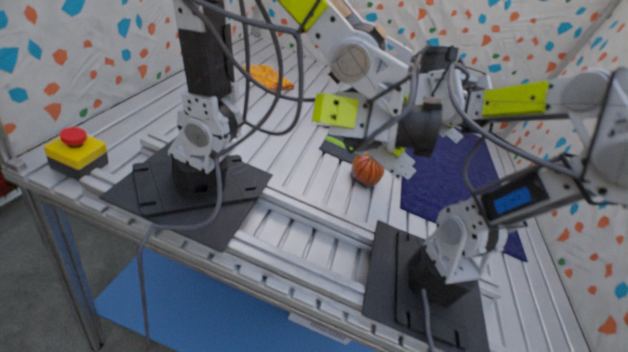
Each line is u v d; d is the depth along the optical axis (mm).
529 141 1168
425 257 543
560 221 871
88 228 1464
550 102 375
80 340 1147
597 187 332
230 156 679
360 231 652
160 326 1046
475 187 990
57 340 1128
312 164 837
